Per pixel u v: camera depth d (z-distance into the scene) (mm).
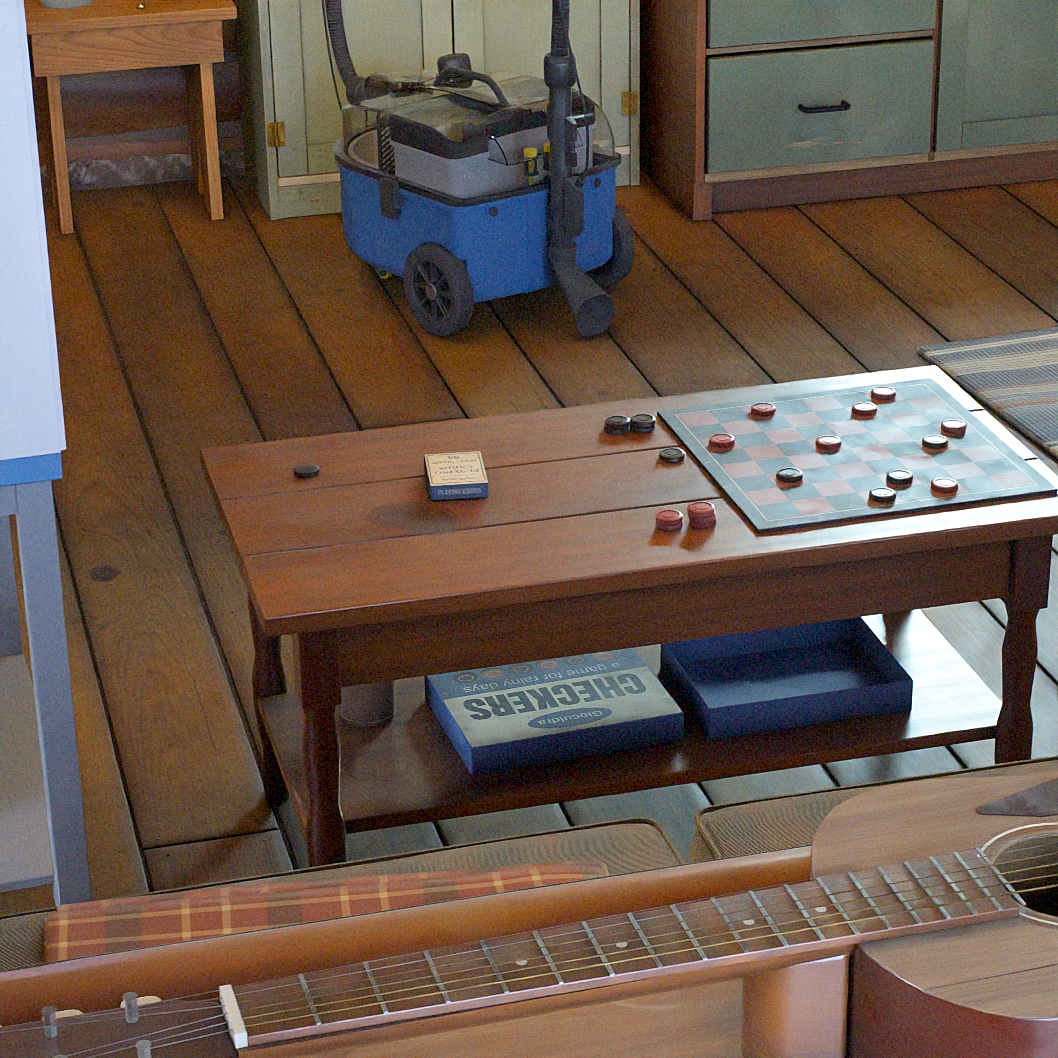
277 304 5037
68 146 5656
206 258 5278
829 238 5340
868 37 5355
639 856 2477
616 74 5543
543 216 4840
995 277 5108
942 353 4720
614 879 1647
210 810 3375
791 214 5464
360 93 5145
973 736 3210
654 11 5513
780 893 1426
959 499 3058
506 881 2392
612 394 4605
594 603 2966
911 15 5340
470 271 4800
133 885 3221
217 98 5688
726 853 2487
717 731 3191
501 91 4860
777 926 1398
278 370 4730
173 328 4930
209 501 4232
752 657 3378
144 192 5666
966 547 3059
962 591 3081
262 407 4576
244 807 3381
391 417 4528
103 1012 1352
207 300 5062
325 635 2884
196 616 3867
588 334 4837
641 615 2987
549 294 5062
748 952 1376
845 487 3093
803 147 5394
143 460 4379
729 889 1636
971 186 5602
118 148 5682
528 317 4951
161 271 5216
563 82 4695
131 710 3614
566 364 4735
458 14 5407
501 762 3130
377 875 2417
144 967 1566
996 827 1494
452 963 1365
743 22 5257
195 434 4476
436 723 3240
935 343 4799
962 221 5409
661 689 3232
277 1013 1335
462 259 4785
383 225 4922
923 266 5174
